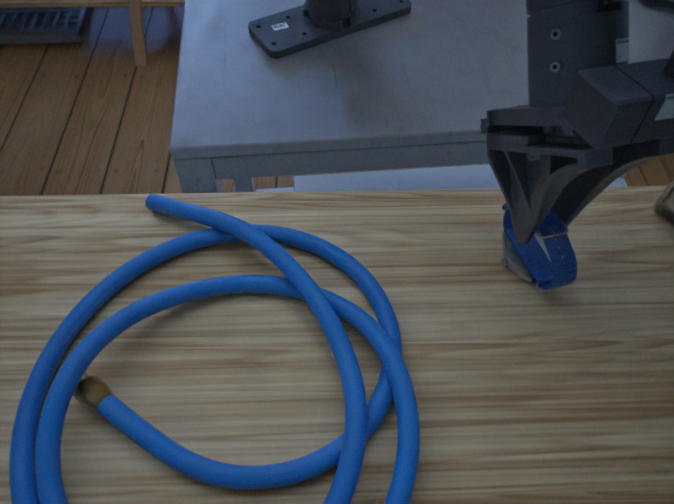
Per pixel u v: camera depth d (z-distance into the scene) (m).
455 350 0.393
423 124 0.574
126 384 0.376
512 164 0.375
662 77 0.253
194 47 0.647
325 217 0.463
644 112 0.246
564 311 0.413
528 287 0.425
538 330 0.403
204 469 0.331
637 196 0.481
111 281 0.408
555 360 0.390
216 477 0.329
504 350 0.394
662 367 0.388
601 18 0.308
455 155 0.599
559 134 0.335
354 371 0.356
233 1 0.705
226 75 0.618
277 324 0.404
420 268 0.434
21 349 0.390
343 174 1.095
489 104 0.594
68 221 0.457
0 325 0.401
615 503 0.335
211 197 0.474
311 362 0.387
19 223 0.456
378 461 0.348
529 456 0.351
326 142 0.563
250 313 0.409
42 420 0.333
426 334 0.400
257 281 0.409
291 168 0.591
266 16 0.669
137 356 0.388
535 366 0.387
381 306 0.398
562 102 0.327
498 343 0.397
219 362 0.386
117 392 0.372
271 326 0.403
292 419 0.363
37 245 0.443
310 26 0.658
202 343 0.394
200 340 0.396
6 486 0.337
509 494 0.338
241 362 0.386
